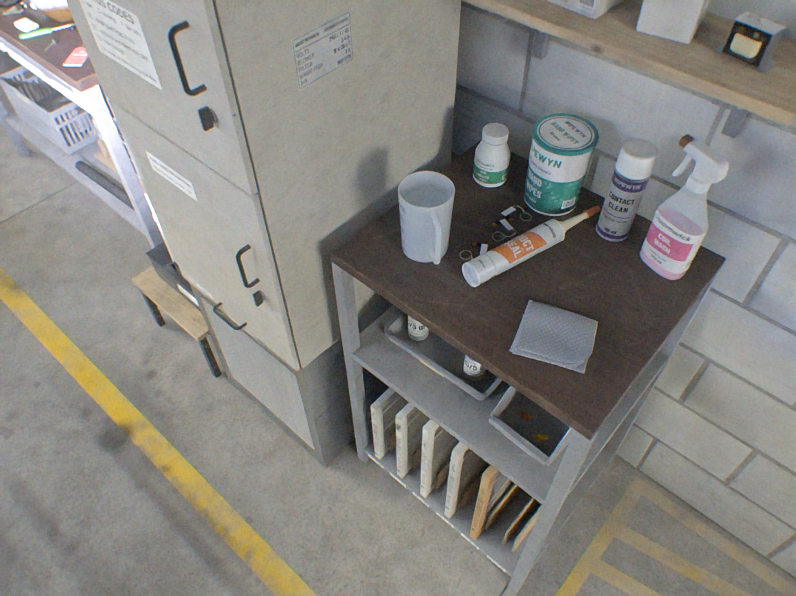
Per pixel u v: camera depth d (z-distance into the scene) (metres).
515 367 1.076
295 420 1.848
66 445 1.996
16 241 2.589
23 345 2.250
